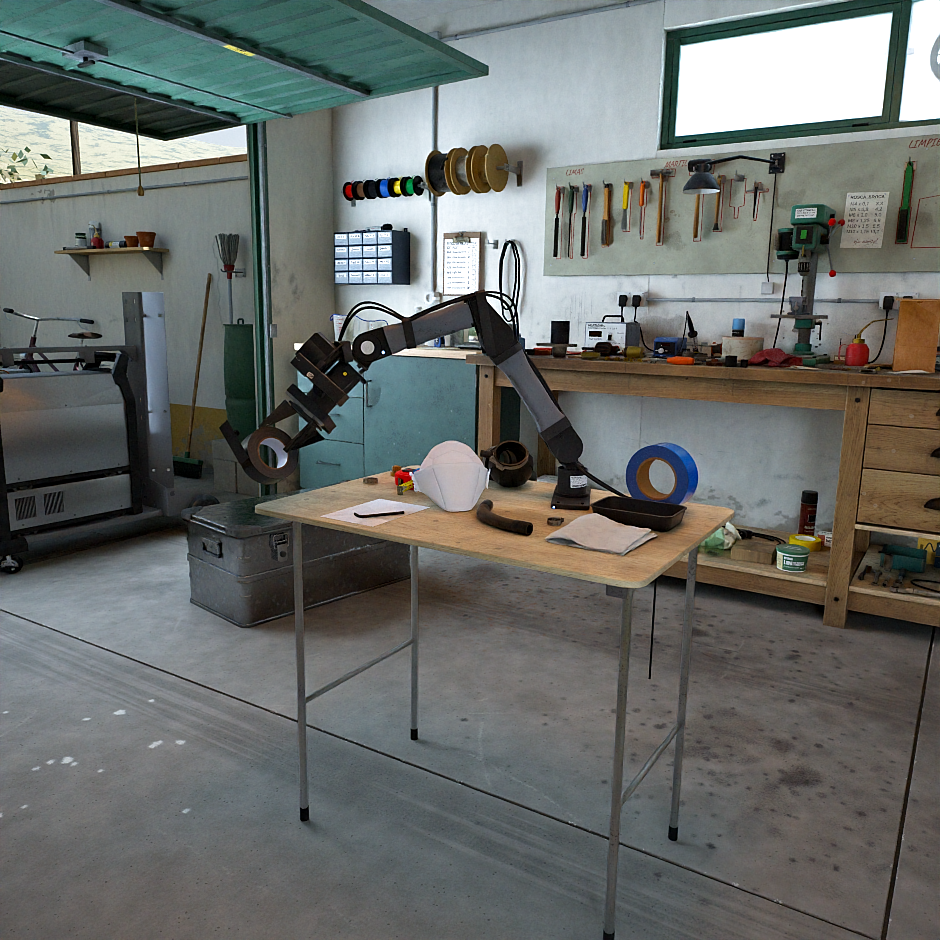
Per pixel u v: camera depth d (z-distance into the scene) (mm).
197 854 1617
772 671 2498
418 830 1704
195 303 5327
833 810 1797
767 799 1834
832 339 3325
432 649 2618
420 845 1656
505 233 4044
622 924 1450
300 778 1711
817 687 2395
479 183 3885
